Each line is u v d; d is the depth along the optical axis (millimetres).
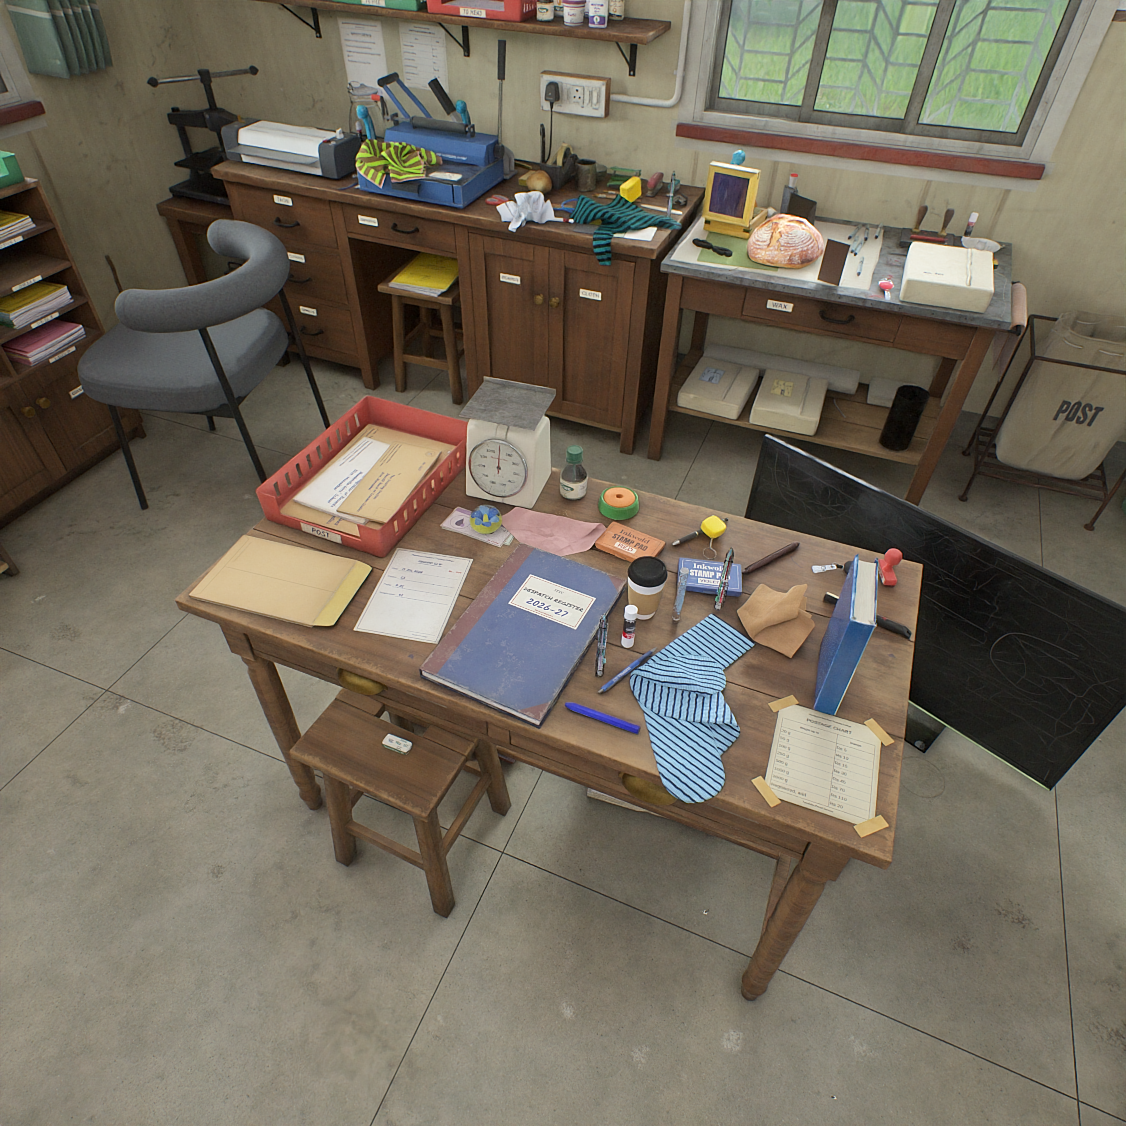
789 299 2368
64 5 2584
